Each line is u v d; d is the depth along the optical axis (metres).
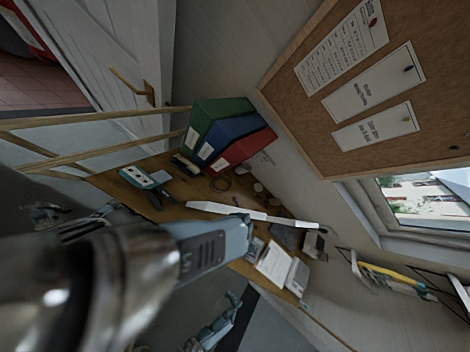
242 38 0.317
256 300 1.413
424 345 0.622
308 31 0.245
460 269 0.514
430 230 0.594
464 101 0.218
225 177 0.646
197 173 0.534
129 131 0.983
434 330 0.641
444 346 0.596
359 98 0.281
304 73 0.297
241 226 0.110
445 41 0.189
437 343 0.610
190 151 0.488
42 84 0.910
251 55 0.334
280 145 0.509
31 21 0.488
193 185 0.528
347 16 0.214
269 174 0.700
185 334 0.969
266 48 0.308
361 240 0.724
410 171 0.347
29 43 0.725
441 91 0.222
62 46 0.528
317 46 0.256
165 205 0.443
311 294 1.030
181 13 0.343
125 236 0.050
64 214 0.795
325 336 0.806
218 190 0.596
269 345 1.346
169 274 0.052
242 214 0.157
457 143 0.258
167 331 0.915
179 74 0.501
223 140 0.324
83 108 1.009
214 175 0.552
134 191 0.402
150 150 1.067
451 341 0.598
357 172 0.411
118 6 0.274
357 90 0.273
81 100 1.016
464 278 0.539
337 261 1.140
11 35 0.789
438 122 0.250
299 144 0.444
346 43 0.235
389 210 0.624
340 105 0.307
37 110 0.858
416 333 0.659
